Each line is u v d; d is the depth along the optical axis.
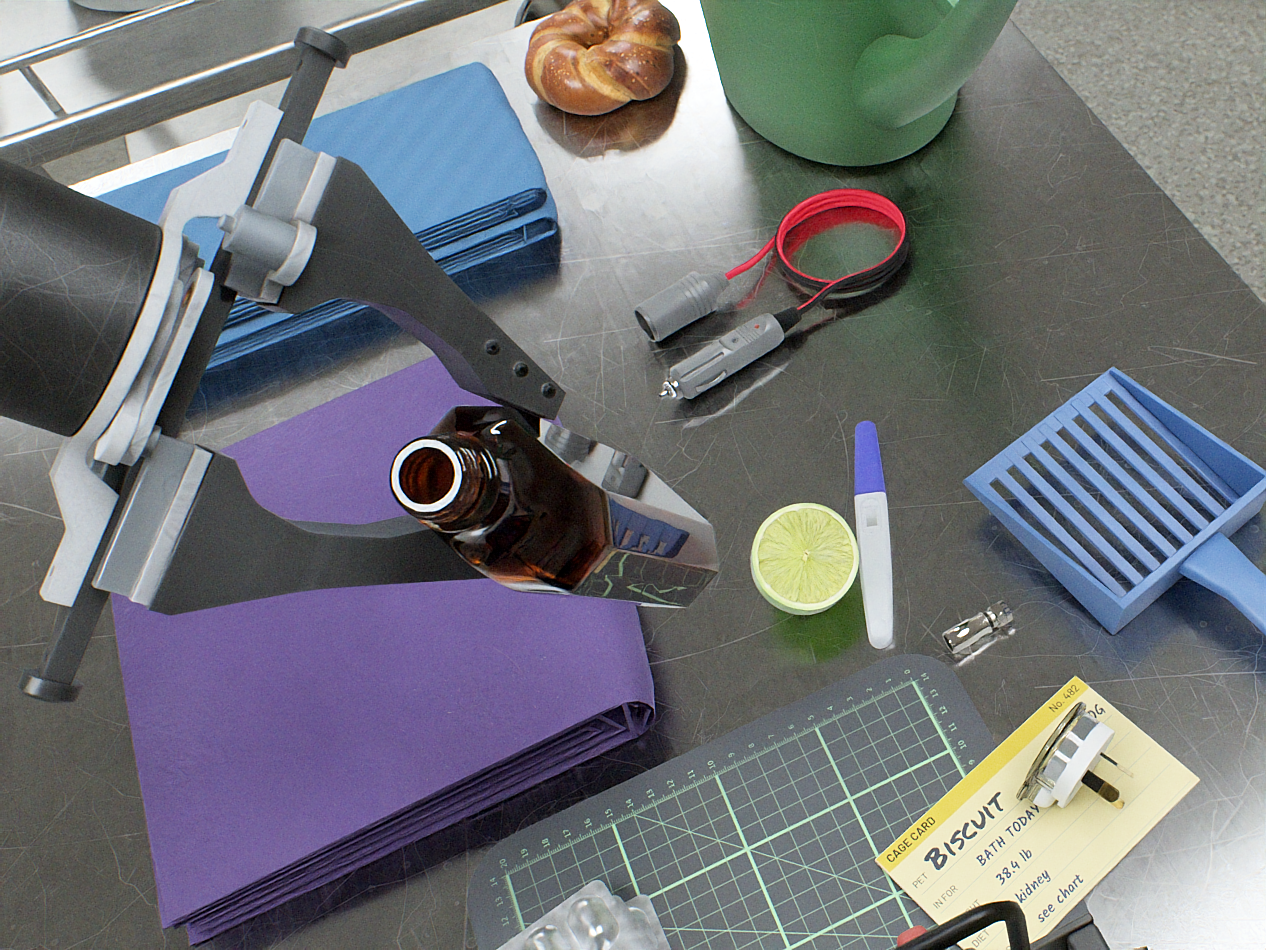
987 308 0.786
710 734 0.646
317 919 0.610
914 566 0.690
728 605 0.686
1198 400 0.736
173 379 0.342
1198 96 2.242
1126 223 0.815
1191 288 0.782
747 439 0.745
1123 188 0.832
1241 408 0.730
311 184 0.348
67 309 0.306
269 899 0.610
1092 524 0.696
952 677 0.650
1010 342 0.770
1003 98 0.889
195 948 0.607
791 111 0.837
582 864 0.612
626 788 0.632
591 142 0.897
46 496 0.763
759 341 0.764
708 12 0.842
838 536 0.667
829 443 0.739
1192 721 0.630
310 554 0.360
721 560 0.702
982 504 0.708
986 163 0.855
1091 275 0.794
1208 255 0.795
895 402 0.752
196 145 0.929
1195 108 2.226
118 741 0.670
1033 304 0.785
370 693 0.629
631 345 0.792
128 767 0.662
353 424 0.723
